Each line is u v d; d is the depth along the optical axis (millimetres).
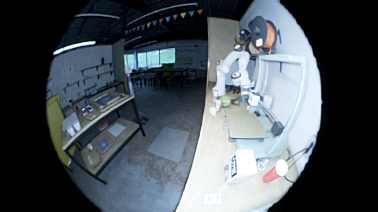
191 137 1539
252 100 392
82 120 494
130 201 351
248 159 181
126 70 1333
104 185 379
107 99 991
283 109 364
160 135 1568
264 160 203
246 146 294
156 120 2000
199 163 304
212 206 114
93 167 417
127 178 672
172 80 6199
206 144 402
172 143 1403
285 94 347
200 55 6472
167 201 488
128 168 830
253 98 384
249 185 148
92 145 738
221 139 423
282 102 384
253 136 289
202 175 249
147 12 1516
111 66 2441
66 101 744
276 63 427
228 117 442
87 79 1531
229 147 365
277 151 185
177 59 7114
